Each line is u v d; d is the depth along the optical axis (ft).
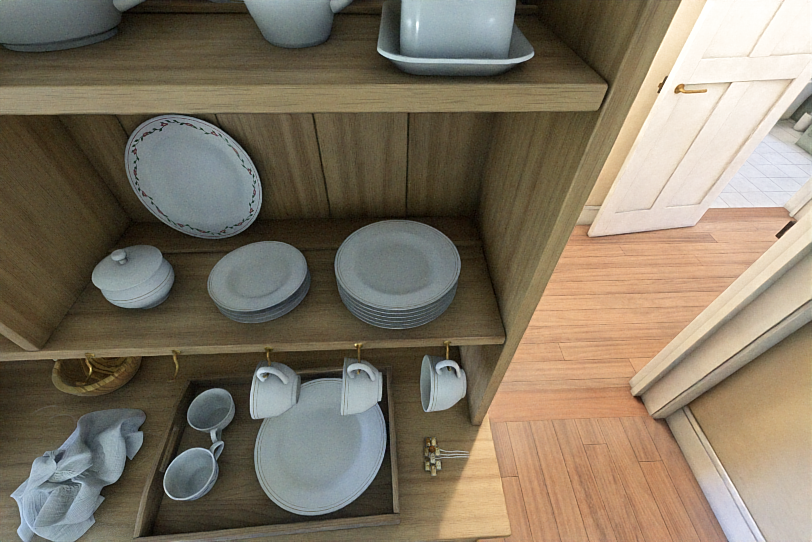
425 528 2.205
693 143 6.835
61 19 0.922
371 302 1.610
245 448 2.465
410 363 2.943
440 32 0.850
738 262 7.904
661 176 7.360
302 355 2.976
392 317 1.625
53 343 1.681
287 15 0.942
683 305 7.086
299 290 1.761
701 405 4.987
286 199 2.198
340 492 2.220
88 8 0.947
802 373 3.747
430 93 0.883
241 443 2.486
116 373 2.592
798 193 8.928
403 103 0.898
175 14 1.244
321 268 2.023
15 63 0.918
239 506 2.241
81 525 2.162
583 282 7.447
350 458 2.383
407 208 2.296
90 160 1.951
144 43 1.036
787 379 3.891
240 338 1.714
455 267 1.764
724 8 5.136
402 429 2.594
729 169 7.488
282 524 2.087
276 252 1.909
